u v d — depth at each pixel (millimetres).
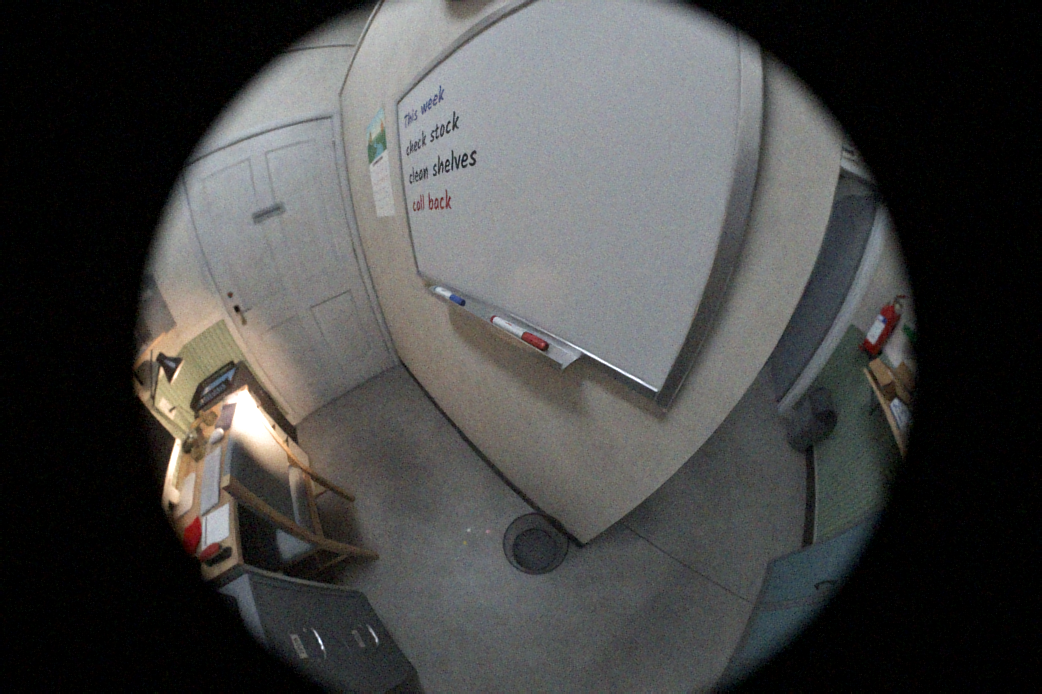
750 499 958
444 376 1080
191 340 593
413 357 1455
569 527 893
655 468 379
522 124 235
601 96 156
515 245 365
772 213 122
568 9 89
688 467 1221
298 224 953
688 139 134
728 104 88
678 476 1185
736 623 436
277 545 434
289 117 524
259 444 483
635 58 106
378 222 878
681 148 144
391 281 1085
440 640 554
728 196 137
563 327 378
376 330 1729
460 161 348
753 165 105
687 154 143
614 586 763
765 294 161
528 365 525
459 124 299
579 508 709
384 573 768
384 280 1200
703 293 199
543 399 546
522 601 736
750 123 84
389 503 1075
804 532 639
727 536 830
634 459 411
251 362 1000
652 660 430
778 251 134
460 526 1021
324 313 1350
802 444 1072
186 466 319
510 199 323
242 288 820
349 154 864
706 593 625
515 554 916
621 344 312
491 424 905
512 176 296
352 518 963
